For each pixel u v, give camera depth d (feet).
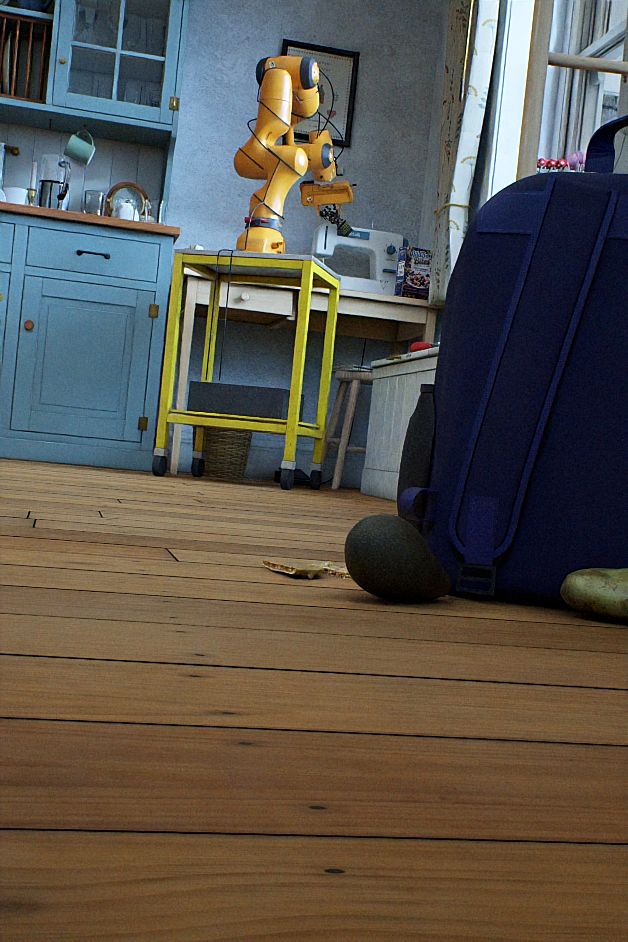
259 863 1.041
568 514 3.298
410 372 11.583
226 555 3.974
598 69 5.284
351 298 13.976
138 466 13.428
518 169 5.283
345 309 13.964
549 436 3.311
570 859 1.139
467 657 2.306
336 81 15.425
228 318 14.892
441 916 0.961
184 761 1.351
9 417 13.127
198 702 1.667
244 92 15.209
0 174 14.297
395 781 1.356
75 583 2.843
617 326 3.273
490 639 2.594
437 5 15.747
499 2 13.536
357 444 15.719
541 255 3.267
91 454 13.304
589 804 1.343
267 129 12.331
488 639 2.591
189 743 1.434
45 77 14.531
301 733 1.543
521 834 1.204
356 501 10.539
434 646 2.405
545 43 5.220
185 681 1.805
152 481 10.447
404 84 15.685
